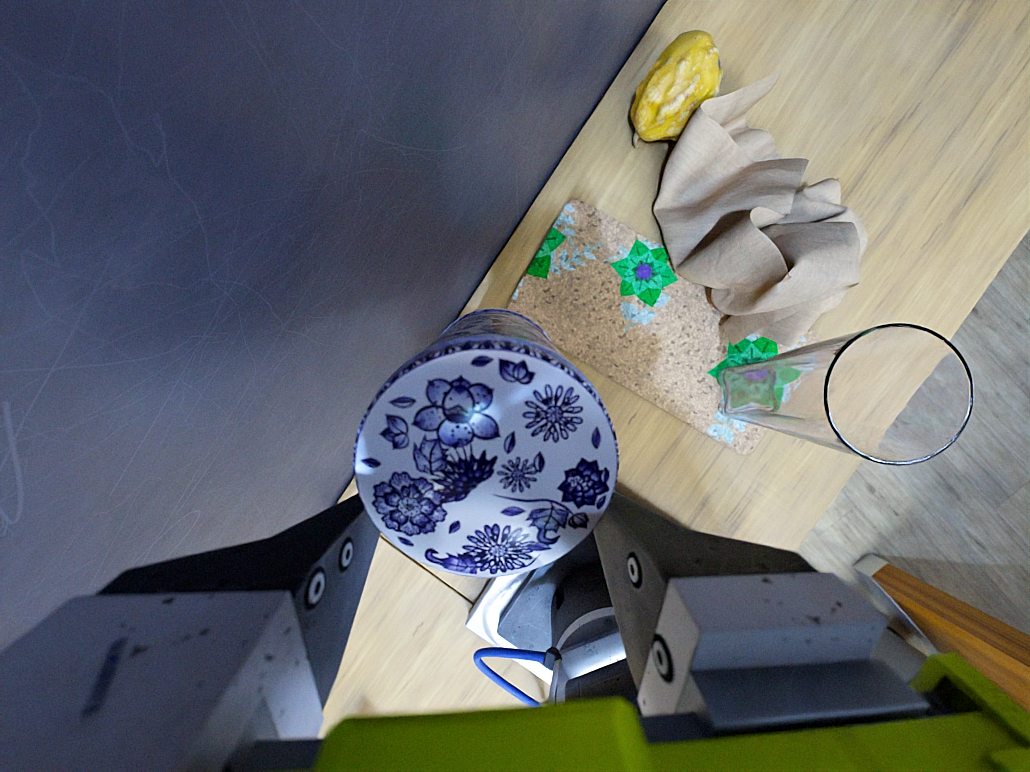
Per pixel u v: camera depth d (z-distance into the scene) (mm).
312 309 160
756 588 66
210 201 98
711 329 314
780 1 308
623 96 320
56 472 104
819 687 59
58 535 116
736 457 316
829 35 306
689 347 315
